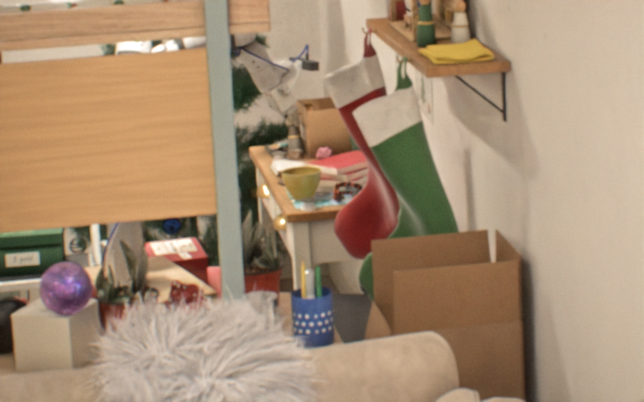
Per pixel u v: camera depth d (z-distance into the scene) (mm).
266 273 3771
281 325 3760
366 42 4437
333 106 5406
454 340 3815
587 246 3441
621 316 3262
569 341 3619
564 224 3587
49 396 3326
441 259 4023
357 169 4837
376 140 4007
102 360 3348
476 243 4037
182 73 3451
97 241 5355
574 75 3436
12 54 6444
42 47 3395
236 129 6107
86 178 3452
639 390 3191
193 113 3468
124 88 3436
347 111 4425
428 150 4007
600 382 3426
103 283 3649
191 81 3457
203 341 3338
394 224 4502
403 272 3756
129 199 3473
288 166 5056
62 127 3427
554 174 3631
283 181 4942
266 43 6601
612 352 3334
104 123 3440
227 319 3379
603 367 3399
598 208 3350
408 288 3768
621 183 3200
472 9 4221
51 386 3339
